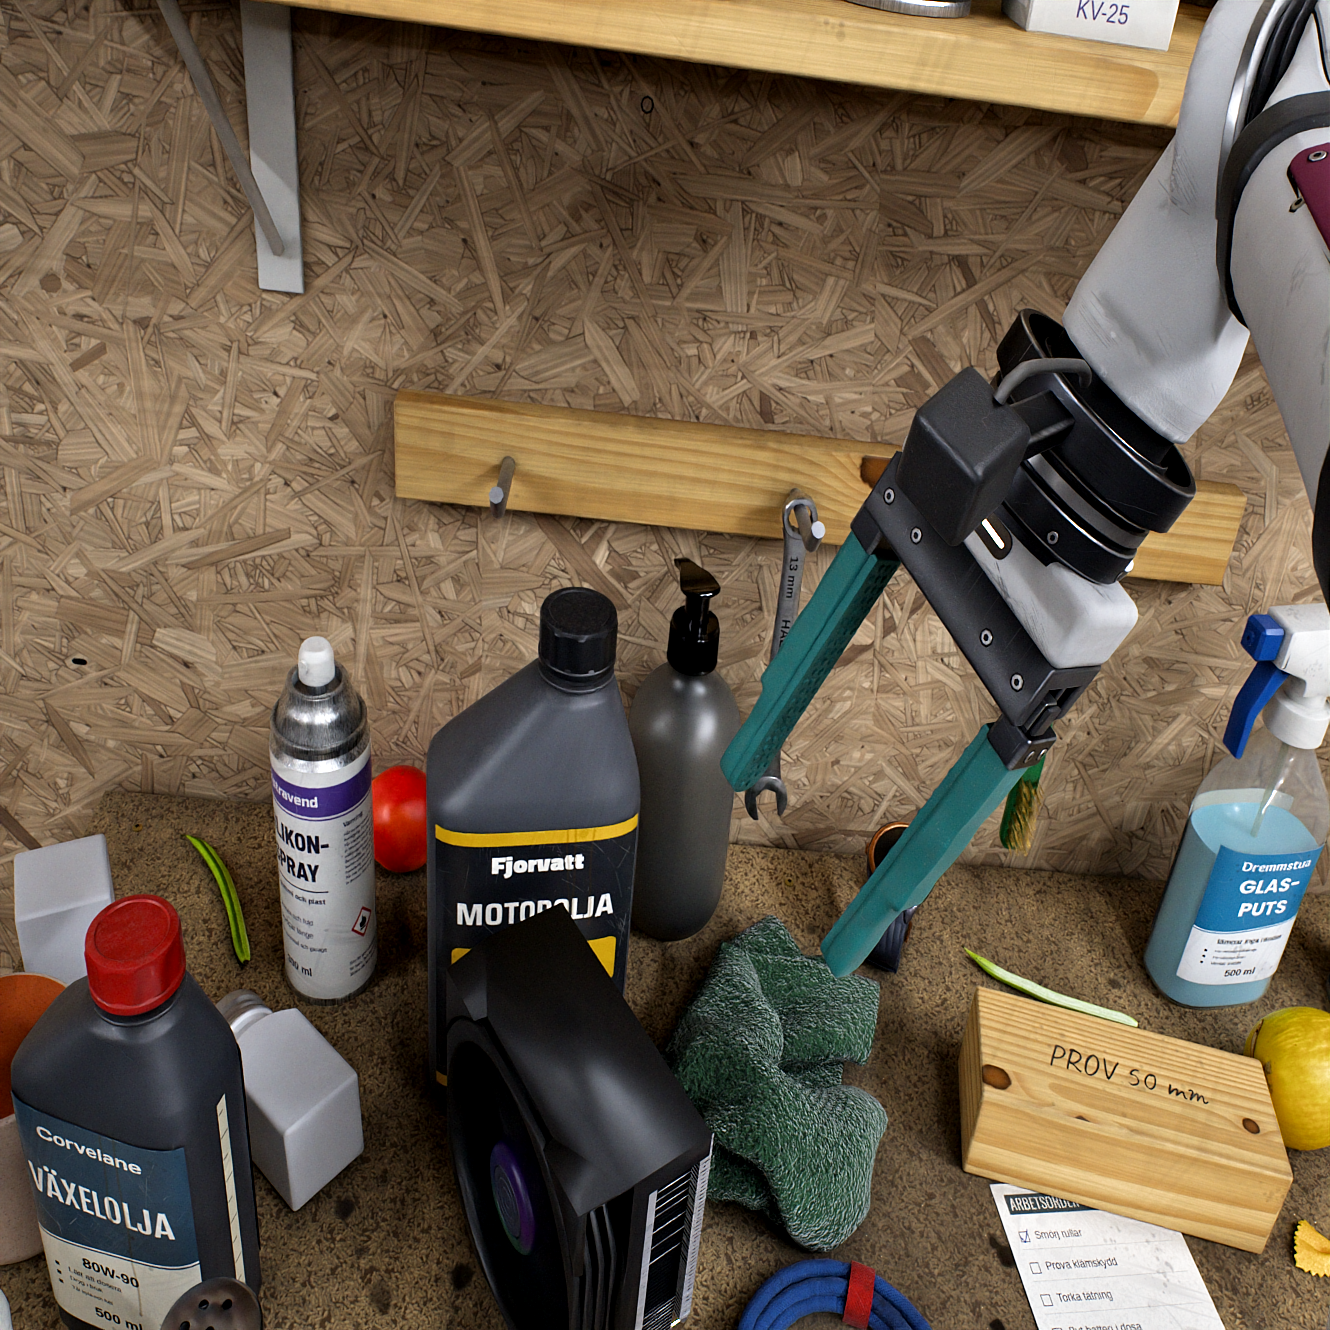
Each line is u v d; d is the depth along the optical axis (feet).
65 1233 1.654
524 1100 1.581
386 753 2.647
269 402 2.297
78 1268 1.682
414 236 2.171
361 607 2.491
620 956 2.058
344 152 2.106
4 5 1.992
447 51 2.041
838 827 2.770
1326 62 0.952
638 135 2.108
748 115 2.099
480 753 1.869
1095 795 2.751
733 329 2.261
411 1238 1.955
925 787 2.728
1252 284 0.877
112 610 2.478
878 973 2.514
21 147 2.088
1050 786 2.737
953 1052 2.380
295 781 2.064
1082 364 1.057
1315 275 0.769
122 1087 1.514
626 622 2.524
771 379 2.305
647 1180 1.504
